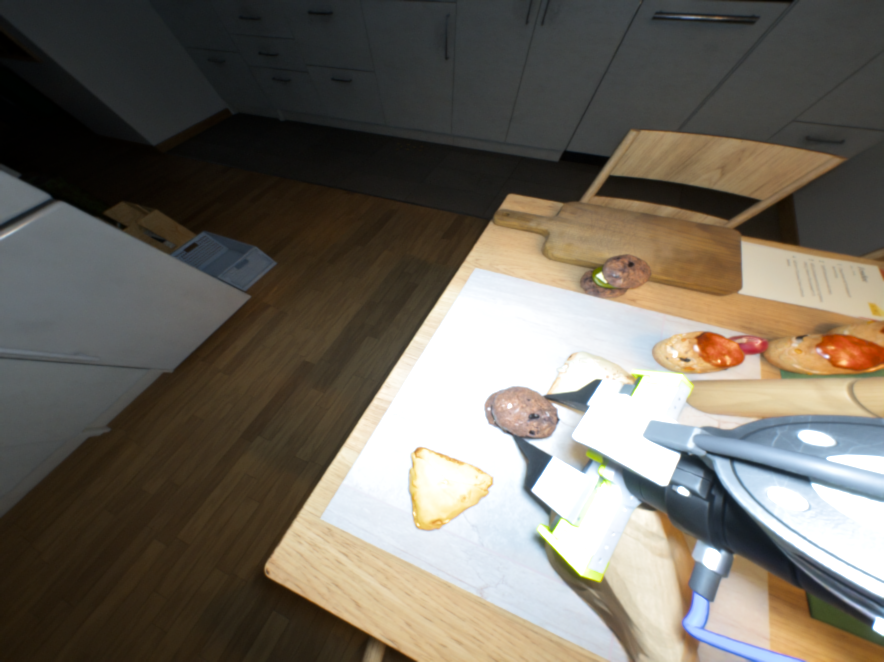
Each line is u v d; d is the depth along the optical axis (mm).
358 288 1246
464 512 236
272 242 1419
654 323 322
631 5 992
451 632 200
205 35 1632
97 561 778
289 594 729
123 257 733
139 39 1586
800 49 961
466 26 1199
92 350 772
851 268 352
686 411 271
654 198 1493
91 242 665
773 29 939
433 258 1324
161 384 1044
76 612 725
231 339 1133
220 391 1021
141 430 958
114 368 865
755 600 203
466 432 268
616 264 294
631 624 140
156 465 900
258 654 675
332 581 217
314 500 245
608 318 328
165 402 1006
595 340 314
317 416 962
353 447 266
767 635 193
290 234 1445
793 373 287
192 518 822
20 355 650
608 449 91
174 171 1790
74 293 682
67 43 1390
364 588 214
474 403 282
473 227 1425
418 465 233
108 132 1893
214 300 1037
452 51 1303
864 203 1058
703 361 248
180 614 716
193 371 1065
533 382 291
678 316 327
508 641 197
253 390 1018
